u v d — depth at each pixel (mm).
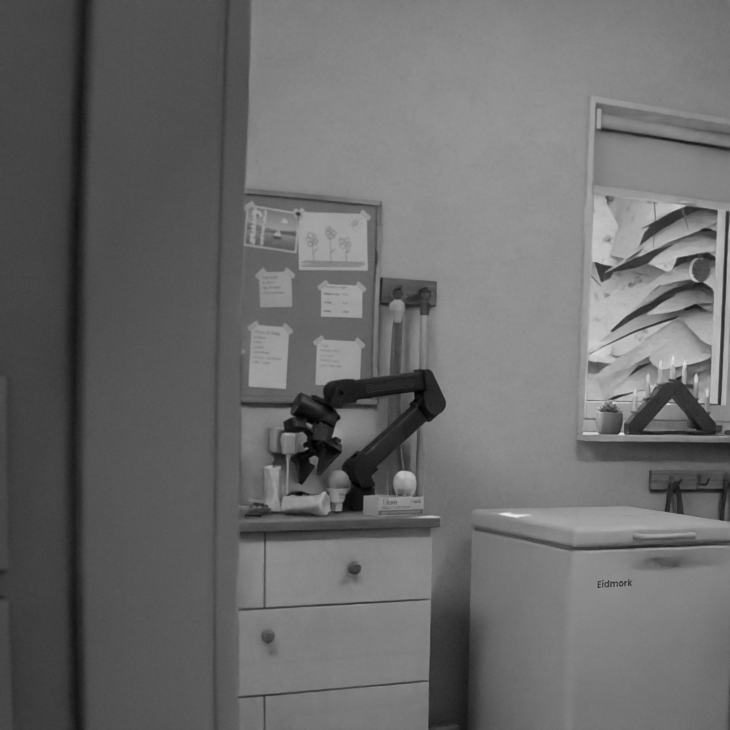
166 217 623
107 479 622
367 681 3737
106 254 610
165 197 621
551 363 4414
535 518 4005
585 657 3861
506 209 4261
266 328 3873
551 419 4438
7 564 604
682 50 4548
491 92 4184
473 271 4224
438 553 4271
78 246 610
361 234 3996
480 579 4180
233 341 660
